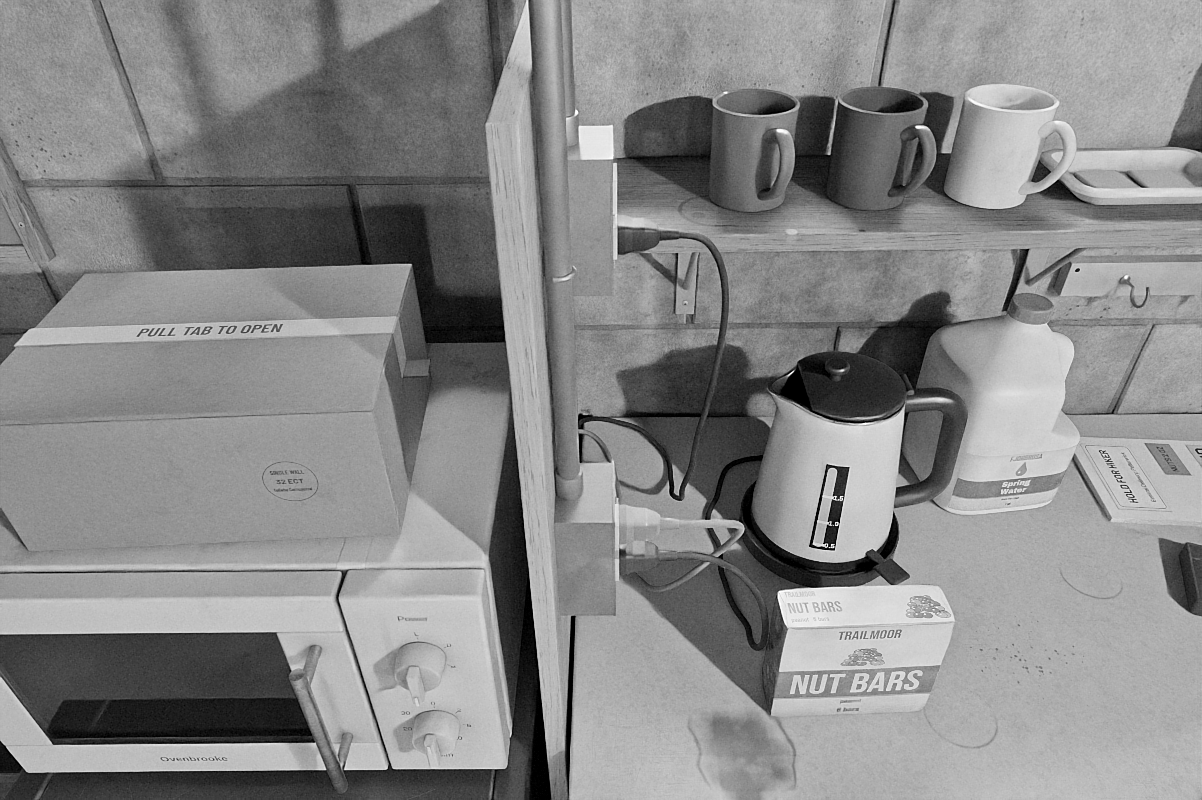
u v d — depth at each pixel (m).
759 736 0.775
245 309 0.714
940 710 0.795
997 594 0.903
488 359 0.887
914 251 1.012
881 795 0.731
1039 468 0.954
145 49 0.877
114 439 0.611
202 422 0.605
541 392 0.541
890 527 0.940
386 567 0.662
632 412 1.170
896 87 0.893
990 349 0.913
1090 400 1.150
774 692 0.766
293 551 0.673
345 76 0.892
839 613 0.721
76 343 0.673
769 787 0.737
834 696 0.771
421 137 0.930
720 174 0.808
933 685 0.816
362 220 1.000
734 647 0.854
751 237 0.782
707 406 0.799
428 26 0.860
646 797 0.732
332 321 0.694
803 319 1.072
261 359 0.653
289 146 0.939
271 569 0.663
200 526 0.669
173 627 0.660
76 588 0.649
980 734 0.775
